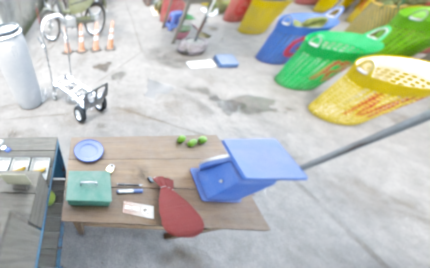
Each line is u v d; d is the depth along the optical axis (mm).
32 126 2264
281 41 2283
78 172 730
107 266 1247
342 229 1225
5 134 2228
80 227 1025
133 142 901
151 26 3866
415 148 1520
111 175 796
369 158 1511
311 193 1391
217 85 2351
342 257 1134
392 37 2068
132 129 2033
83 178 710
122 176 787
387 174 1414
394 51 2120
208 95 2248
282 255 1174
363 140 822
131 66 2909
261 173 480
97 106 2255
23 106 2445
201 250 1242
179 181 742
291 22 2114
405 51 2060
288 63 2100
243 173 488
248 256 1191
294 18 2359
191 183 730
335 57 1742
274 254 1182
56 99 2519
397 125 731
